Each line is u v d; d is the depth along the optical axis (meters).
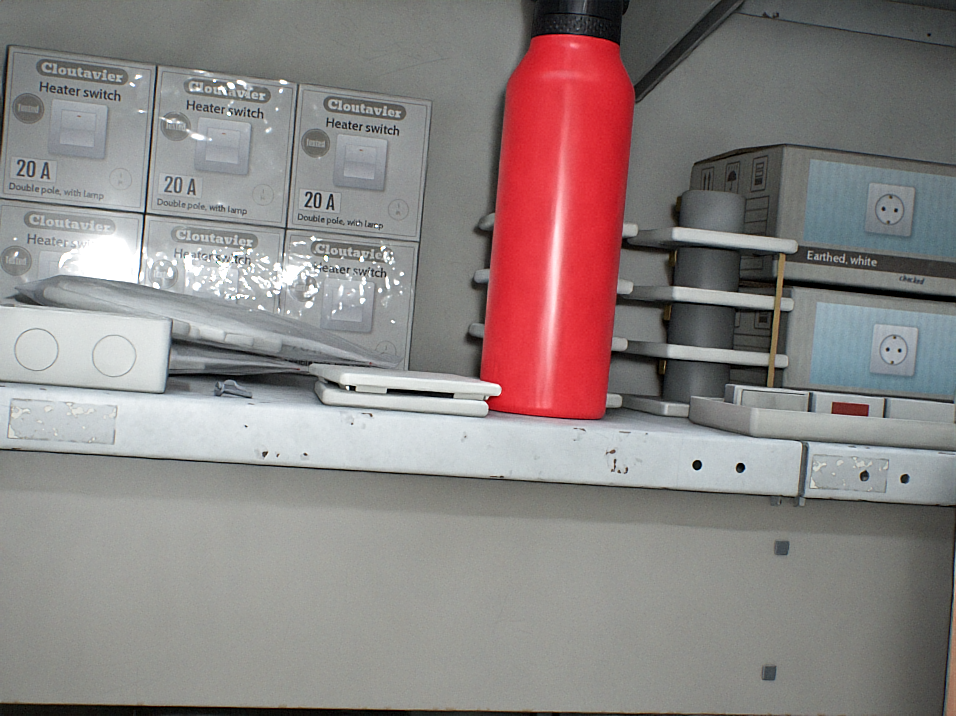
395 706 0.740
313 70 1.072
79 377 0.687
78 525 0.694
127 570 0.701
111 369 0.690
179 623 0.709
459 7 1.098
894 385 0.982
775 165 0.968
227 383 0.743
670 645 0.778
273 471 0.717
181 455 0.687
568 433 0.737
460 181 1.106
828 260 0.968
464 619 0.747
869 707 0.812
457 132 1.103
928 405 0.835
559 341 0.780
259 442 0.697
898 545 0.811
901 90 1.199
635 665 0.773
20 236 0.944
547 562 0.757
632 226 0.866
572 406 0.784
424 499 0.738
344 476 0.727
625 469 0.747
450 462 0.722
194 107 0.969
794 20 1.147
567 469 0.738
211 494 0.710
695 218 0.924
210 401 0.690
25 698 0.692
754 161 1.002
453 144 1.103
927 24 1.178
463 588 0.746
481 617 0.749
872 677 0.811
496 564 0.750
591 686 0.767
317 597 0.726
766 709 0.795
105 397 0.677
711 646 0.784
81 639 0.697
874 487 0.785
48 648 0.693
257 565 0.718
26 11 1.017
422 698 0.743
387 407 0.727
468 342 1.114
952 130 1.214
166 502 0.704
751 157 1.008
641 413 0.906
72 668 0.697
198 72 0.968
